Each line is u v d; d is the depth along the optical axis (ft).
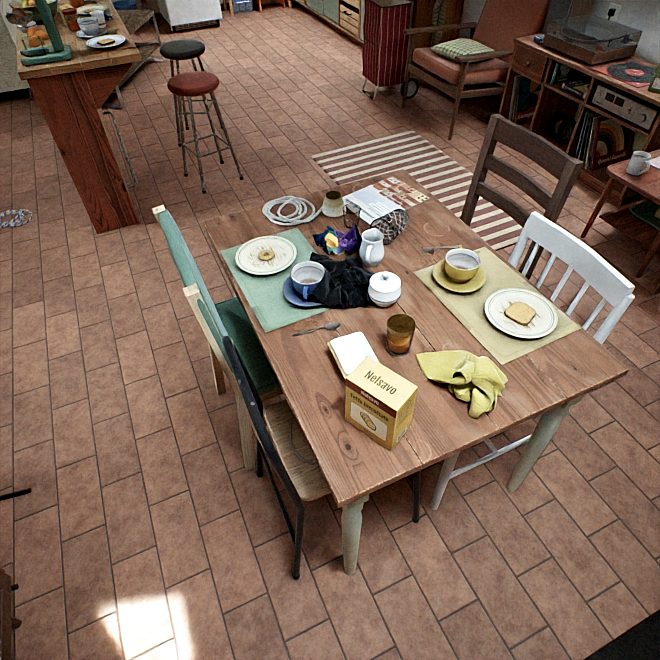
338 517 5.581
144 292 8.277
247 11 19.913
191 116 9.423
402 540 5.392
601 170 10.188
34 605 5.013
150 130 12.537
